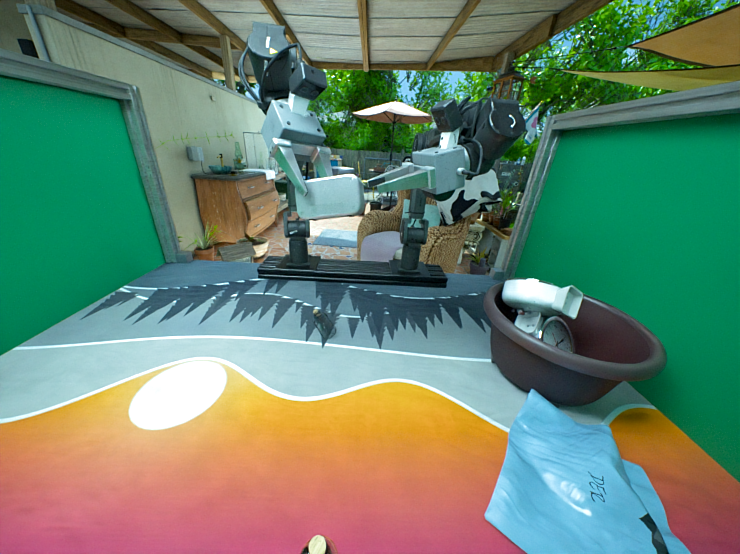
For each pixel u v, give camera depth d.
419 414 0.461
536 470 0.384
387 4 2.375
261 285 0.849
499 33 2.872
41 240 0.575
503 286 0.607
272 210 3.675
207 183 2.711
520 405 0.490
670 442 0.438
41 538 0.286
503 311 0.629
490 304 0.522
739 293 0.397
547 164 0.824
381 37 3.063
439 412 0.467
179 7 2.822
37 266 0.570
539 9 2.365
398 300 0.817
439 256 2.062
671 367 0.480
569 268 0.734
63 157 0.609
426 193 0.469
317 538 0.232
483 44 3.183
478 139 0.411
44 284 0.585
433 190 0.433
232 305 0.734
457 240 2.198
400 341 0.638
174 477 0.350
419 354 0.601
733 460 0.391
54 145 0.589
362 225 2.341
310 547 0.226
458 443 0.418
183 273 0.891
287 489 0.347
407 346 0.623
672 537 0.315
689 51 2.054
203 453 0.380
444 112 0.393
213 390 0.479
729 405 0.400
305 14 2.701
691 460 0.411
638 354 0.457
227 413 0.439
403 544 0.304
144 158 0.806
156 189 0.848
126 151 0.773
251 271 0.938
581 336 0.584
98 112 0.683
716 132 0.432
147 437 0.395
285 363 0.550
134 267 0.824
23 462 0.351
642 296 0.538
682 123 0.481
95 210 0.692
